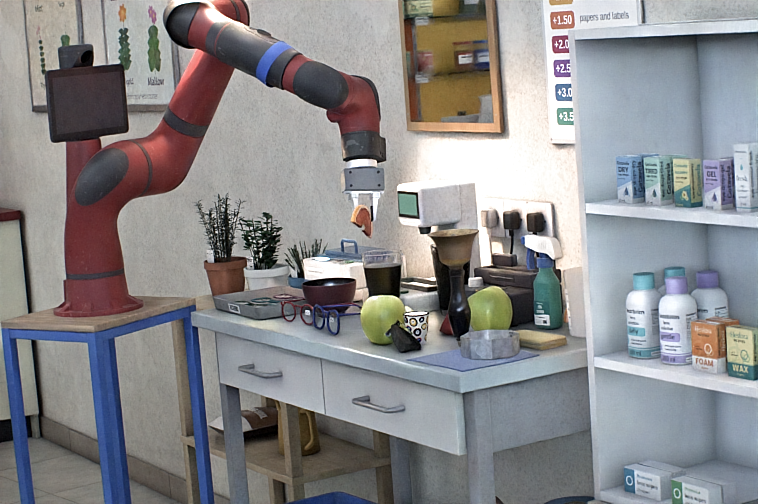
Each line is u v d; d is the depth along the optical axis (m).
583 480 3.639
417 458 4.211
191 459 4.683
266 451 4.444
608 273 3.069
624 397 3.110
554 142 3.562
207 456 4.004
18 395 3.831
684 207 2.855
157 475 5.613
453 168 3.913
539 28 3.571
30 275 6.465
